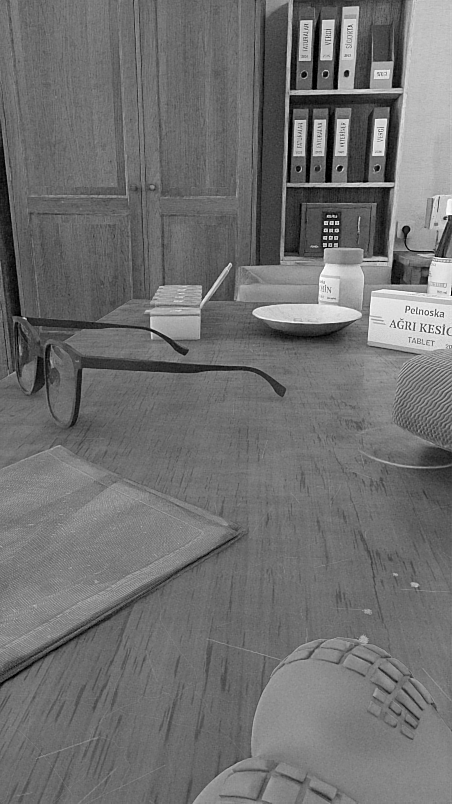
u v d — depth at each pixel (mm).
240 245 2741
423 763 105
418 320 525
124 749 147
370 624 190
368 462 309
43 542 232
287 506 263
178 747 147
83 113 2637
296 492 276
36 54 2585
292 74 2993
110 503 262
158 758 144
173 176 2681
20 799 135
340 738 107
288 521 251
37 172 2730
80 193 2745
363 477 292
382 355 528
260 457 314
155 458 312
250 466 303
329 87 2741
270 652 178
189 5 2477
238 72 2533
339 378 457
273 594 204
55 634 183
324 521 251
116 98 2609
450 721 155
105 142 2665
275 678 124
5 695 163
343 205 2870
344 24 2663
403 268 2975
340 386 437
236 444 331
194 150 2640
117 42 2547
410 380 295
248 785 94
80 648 179
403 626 189
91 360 323
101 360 325
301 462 308
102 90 2603
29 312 2930
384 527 247
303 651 124
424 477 292
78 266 2842
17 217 2797
